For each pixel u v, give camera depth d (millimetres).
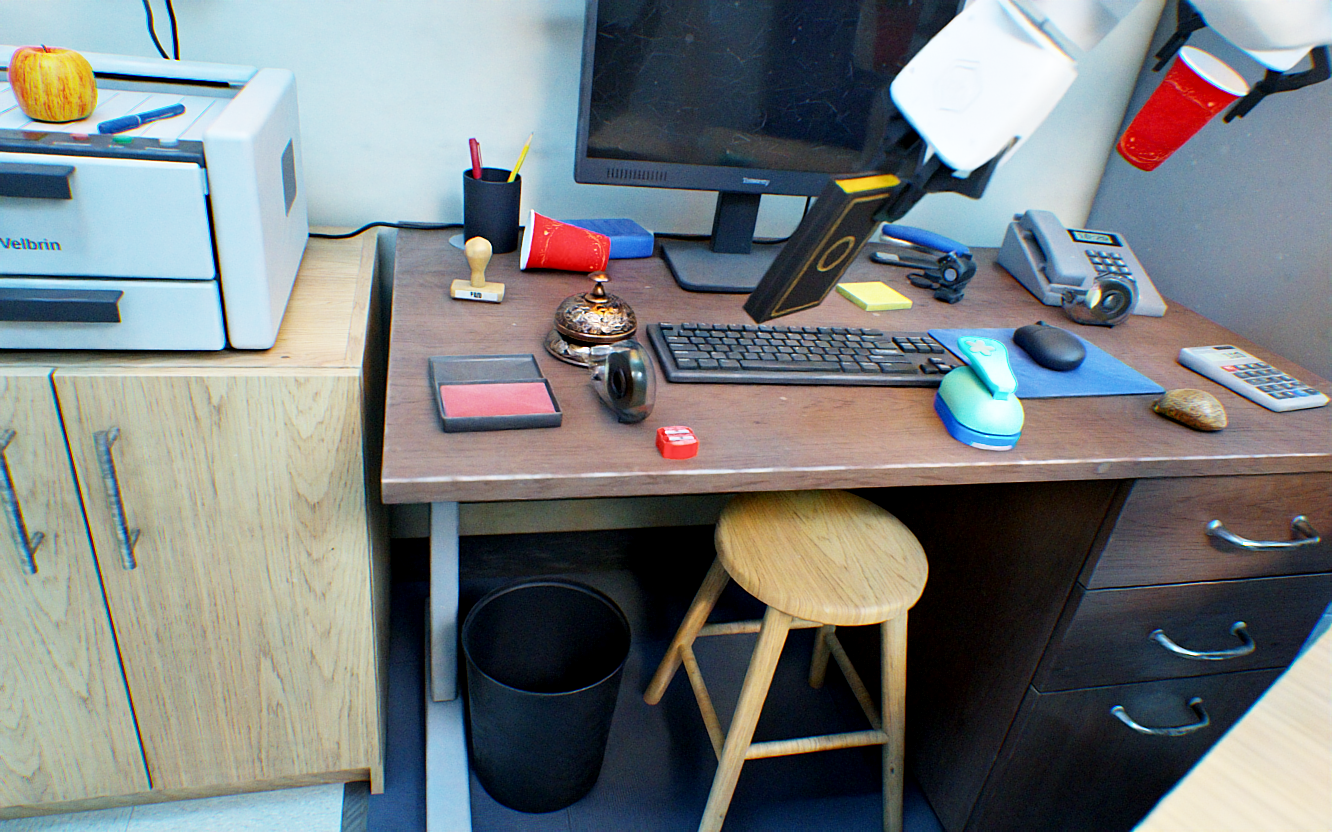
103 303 840
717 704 1519
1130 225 1540
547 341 975
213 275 879
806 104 1169
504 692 1155
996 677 1192
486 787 1300
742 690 1172
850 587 1122
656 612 1706
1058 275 1294
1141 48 1497
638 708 1490
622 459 789
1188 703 1202
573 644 1387
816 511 1268
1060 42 1458
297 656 1104
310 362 944
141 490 944
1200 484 982
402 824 1252
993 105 637
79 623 1009
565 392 889
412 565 1683
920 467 846
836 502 1293
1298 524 1050
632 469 777
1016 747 1161
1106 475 910
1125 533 994
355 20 1208
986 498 1208
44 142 804
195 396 906
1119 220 1564
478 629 1290
